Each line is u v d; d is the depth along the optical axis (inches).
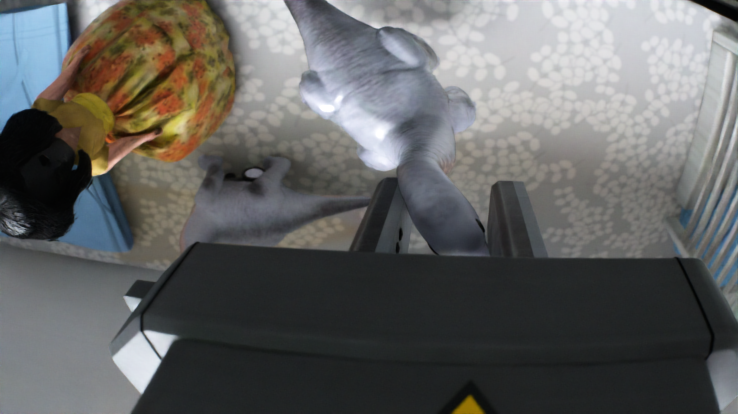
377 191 5.17
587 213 14.53
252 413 2.07
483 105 12.02
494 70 11.26
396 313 2.59
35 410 12.09
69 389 13.31
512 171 13.50
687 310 2.30
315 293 2.78
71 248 16.93
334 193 14.36
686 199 12.84
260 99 12.15
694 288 2.46
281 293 2.79
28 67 10.06
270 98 12.12
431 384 2.21
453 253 4.51
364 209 14.77
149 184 14.36
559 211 14.51
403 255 3.07
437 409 2.06
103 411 12.93
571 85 11.36
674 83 10.86
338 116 7.27
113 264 18.92
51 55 9.92
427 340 2.38
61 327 15.57
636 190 13.73
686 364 2.03
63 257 18.75
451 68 11.31
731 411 13.74
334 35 6.95
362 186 14.13
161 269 17.45
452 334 2.40
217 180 12.38
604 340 2.22
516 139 12.71
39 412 12.08
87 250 16.93
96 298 17.18
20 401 12.19
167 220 15.48
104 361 14.74
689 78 10.66
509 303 2.58
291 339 2.46
